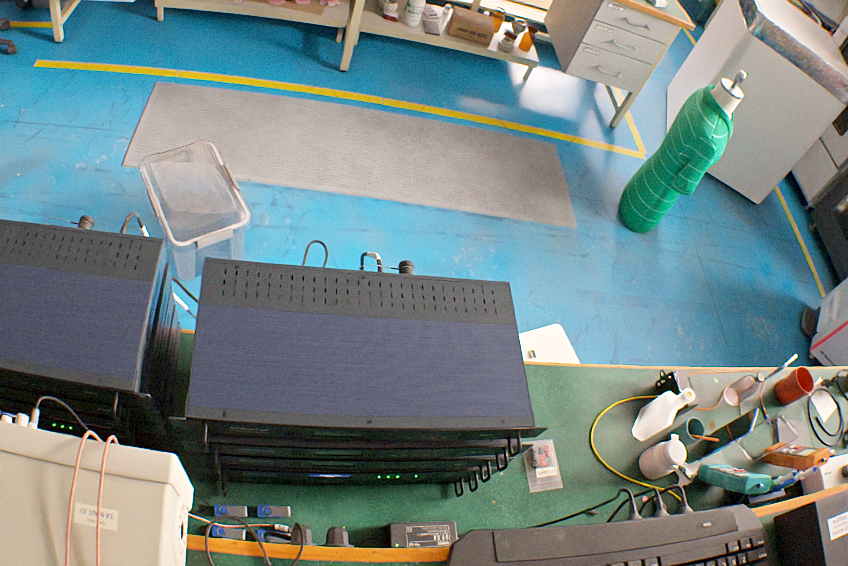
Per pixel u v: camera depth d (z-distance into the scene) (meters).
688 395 0.995
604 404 1.130
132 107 2.156
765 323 2.444
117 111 2.122
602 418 1.109
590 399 1.128
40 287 0.639
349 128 2.397
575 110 2.953
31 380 0.583
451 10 2.952
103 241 0.706
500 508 0.949
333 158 2.274
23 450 0.349
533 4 3.185
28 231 0.676
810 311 2.559
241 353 0.676
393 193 2.250
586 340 2.096
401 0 2.882
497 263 2.193
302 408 0.658
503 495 0.965
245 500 0.843
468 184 2.390
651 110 3.214
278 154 2.209
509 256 2.230
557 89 3.024
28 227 0.679
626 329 2.180
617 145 2.880
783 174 2.753
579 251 2.351
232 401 0.638
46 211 1.772
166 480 0.378
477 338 0.780
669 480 1.060
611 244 2.431
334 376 0.693
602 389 1.150
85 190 1.871
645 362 2.111
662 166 2.287
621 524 0.580
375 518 0.885
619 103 2.907
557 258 2.294
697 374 1.242
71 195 1.841
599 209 2.541
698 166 2.069
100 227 1.807
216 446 0.665
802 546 0.563
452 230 2.227
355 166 2.280
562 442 1.056
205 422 0.616
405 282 0.801
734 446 1.149
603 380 1.164
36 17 2.335
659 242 2.535
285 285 0.747
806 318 2.516
